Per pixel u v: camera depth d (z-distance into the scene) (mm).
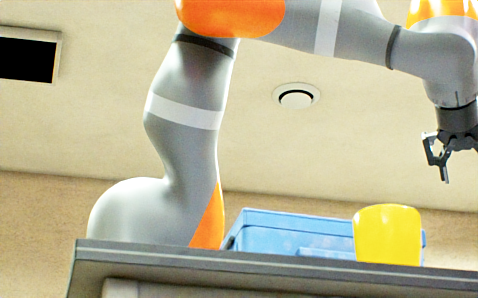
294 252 1801
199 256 1536
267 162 5249
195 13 2160
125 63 4612
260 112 4905
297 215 1828
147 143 5117
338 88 4753
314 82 4718
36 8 4321
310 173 5330
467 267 5506
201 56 2264
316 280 1556
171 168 2272
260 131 5030
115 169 5307
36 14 4351
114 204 2256
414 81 4709
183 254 1534
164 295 1557
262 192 5480
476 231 5598
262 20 2164
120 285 1543
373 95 4795
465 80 2213
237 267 1539
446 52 2136
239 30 2170
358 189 5453
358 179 5374
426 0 2184
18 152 5185
